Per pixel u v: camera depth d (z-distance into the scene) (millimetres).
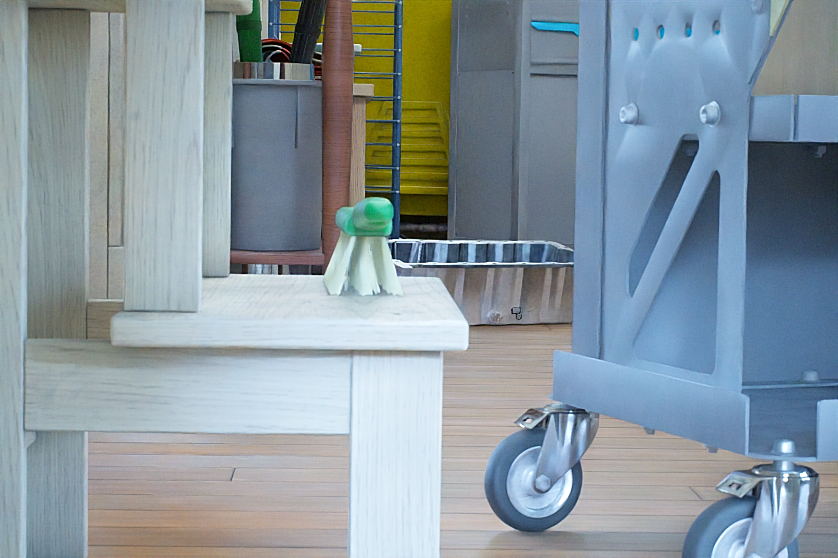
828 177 1940
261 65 3684
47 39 1637
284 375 1341
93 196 2665
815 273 1942
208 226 1652
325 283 1578
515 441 1808
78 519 1665
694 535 1480
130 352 1336
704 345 1902
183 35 1322
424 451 1347
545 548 1757
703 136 1637
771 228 1920
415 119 5515
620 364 1773
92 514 1876
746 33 1574
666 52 1691
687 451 2316
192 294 1334
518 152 4479
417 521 1350
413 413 1345
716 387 1622
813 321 1945
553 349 3406
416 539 1351
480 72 4631
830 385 1924
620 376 1694
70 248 1650
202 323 1305
